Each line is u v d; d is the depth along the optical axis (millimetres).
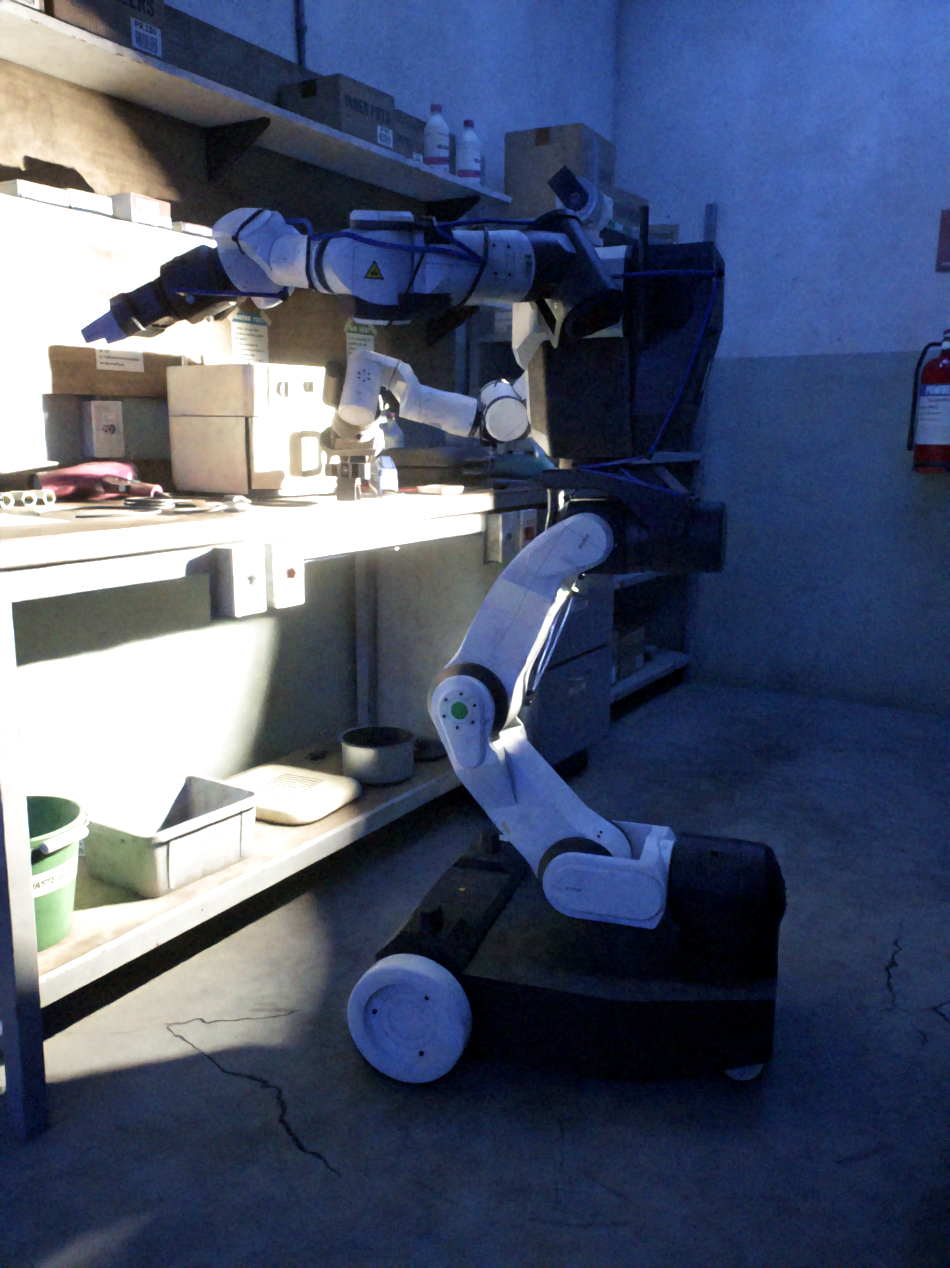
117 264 2234
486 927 1831
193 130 2372
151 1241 1375
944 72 3596
